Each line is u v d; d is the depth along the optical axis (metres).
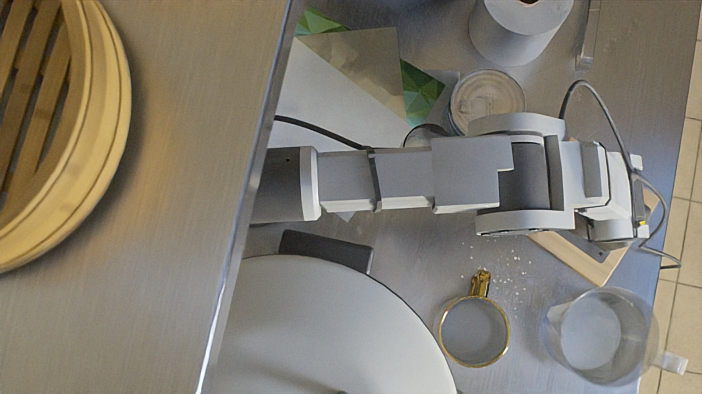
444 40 1.028
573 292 0.984
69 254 0.344
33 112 0.353
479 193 0.593
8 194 0.328
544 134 0.633
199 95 0.353
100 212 0.346
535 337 0.977
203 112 0.352
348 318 0.730
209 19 0.358
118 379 0.337
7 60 0.335
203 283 0.342
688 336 1.809
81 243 0.345
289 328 0.720
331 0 1.037
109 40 0.324
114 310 0.341
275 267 0.749
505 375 0.971
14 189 0.328
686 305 1.819
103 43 0.308
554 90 1.018
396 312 0.743
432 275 0.988
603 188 0.638
